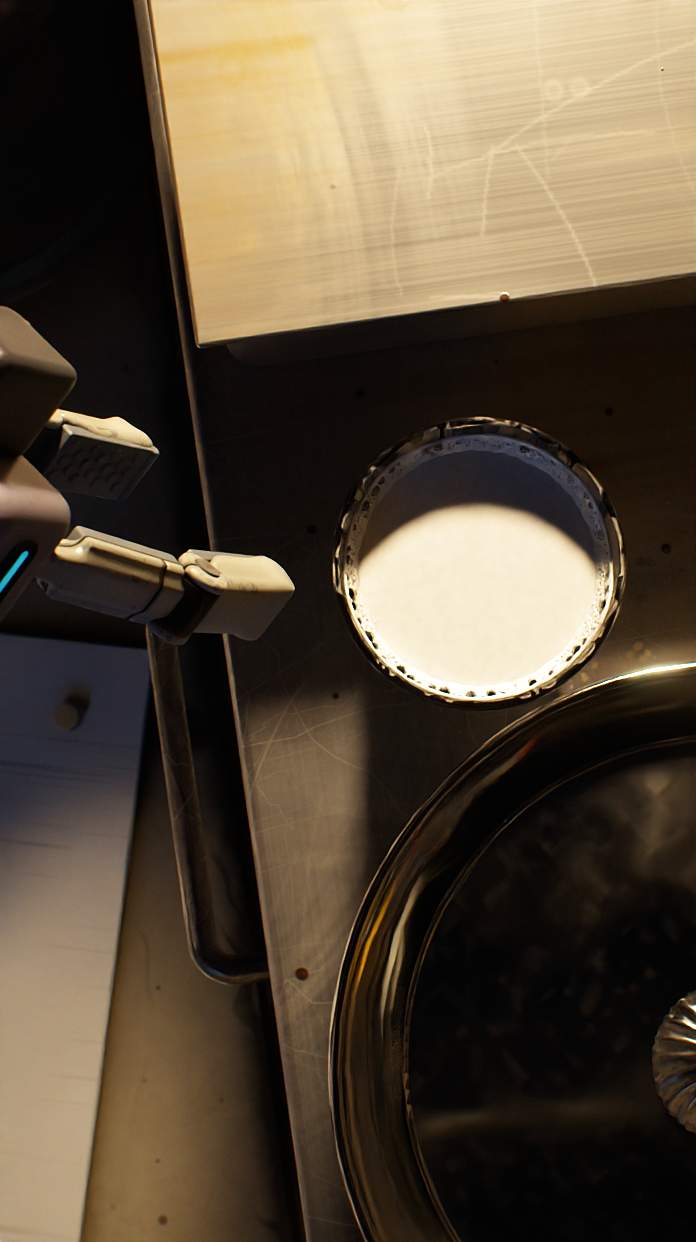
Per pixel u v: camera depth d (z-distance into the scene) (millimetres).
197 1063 1636
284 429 861
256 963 934
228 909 1649
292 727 848
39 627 1668
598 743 660
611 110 791
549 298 816
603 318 869
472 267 783
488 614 730
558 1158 638
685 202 788
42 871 1635
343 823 845
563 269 784
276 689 850
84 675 1651
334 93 788
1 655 1651
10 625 1667
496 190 786
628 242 785
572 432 864
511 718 851
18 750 1644
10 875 1634
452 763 849
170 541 1678
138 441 585
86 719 1648
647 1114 637
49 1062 1620
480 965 646
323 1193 830
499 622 730
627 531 860
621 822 652
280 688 850
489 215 785
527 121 789
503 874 651
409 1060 645
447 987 647
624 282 784
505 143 788
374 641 725
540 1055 641
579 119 790
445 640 729
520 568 732
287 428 861
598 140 789
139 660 1654
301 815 845
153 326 1695
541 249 784
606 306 844
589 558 733
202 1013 1640
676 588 858
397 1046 652
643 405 866
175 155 784
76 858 1636
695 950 643
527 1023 642
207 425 860
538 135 789
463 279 782
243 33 790
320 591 854
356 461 860
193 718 1663
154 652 948
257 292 780
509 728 643
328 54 790
